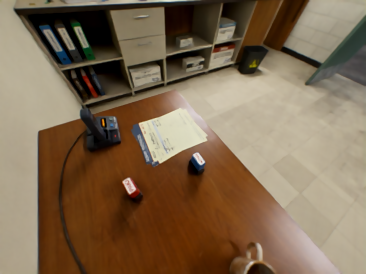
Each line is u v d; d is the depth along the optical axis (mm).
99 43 1626
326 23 2413
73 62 1338
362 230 1083
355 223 1110
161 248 371
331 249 998
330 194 1238
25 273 309
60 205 413
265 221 424
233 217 426
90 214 408
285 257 376
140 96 1892
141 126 617
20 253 317
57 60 1324
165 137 588
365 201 1220
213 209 436
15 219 339
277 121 1761
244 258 333
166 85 2029
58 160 501
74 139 558
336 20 2308
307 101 2056
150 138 581
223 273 349
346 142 1619
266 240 396
